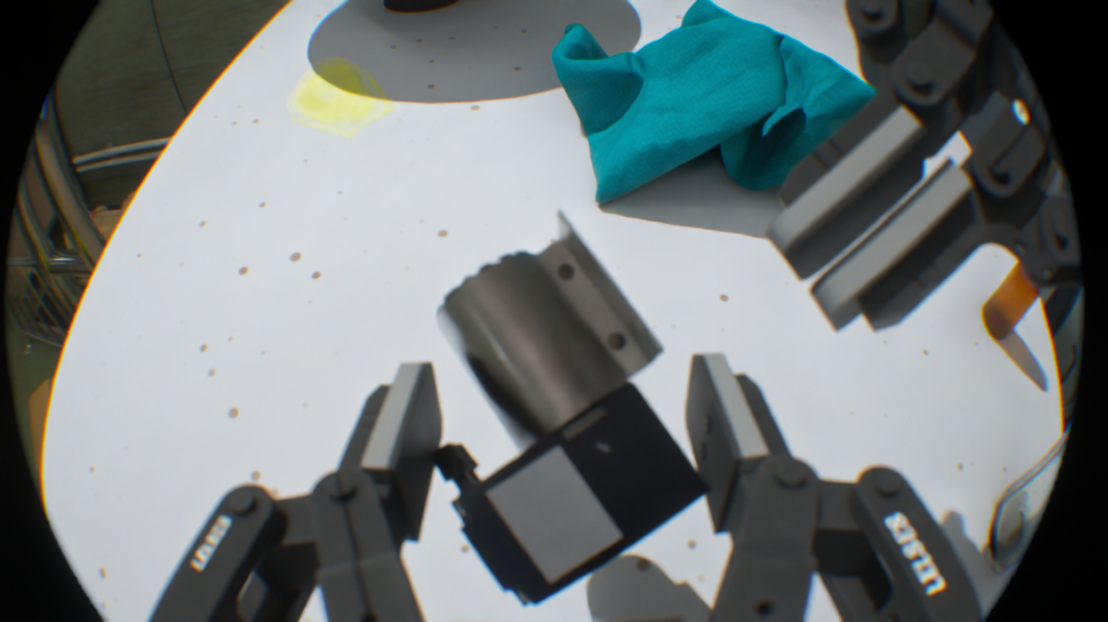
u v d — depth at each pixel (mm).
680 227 273
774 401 219
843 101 262
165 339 225
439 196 280
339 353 227
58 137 1127
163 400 207
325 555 71
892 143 76
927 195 71
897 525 67
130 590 149
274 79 355
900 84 74
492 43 376
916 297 74
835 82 261
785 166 270
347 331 233
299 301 241
